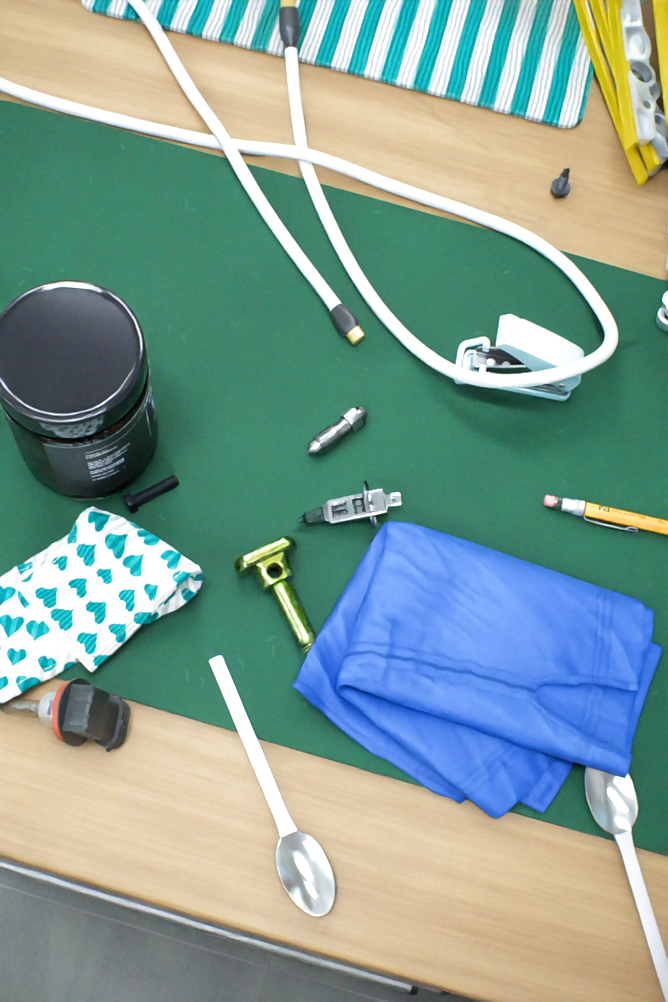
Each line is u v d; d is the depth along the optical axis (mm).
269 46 823
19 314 641
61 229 778
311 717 697
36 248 774
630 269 791
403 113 817
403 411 752
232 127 809
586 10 829
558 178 794
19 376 631
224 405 749
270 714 697
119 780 686
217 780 689
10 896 1545
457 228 790
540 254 787
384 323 764
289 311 768
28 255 772
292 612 702
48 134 798
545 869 682
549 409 757
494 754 687
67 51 821
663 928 675
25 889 1549
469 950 668
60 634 697
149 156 796
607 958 669
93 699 664
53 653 696
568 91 823
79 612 698
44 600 699
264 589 708
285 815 679
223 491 733
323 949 665
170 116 809
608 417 757
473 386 759
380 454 744
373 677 680
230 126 809
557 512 738
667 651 717
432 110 819
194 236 781
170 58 813
